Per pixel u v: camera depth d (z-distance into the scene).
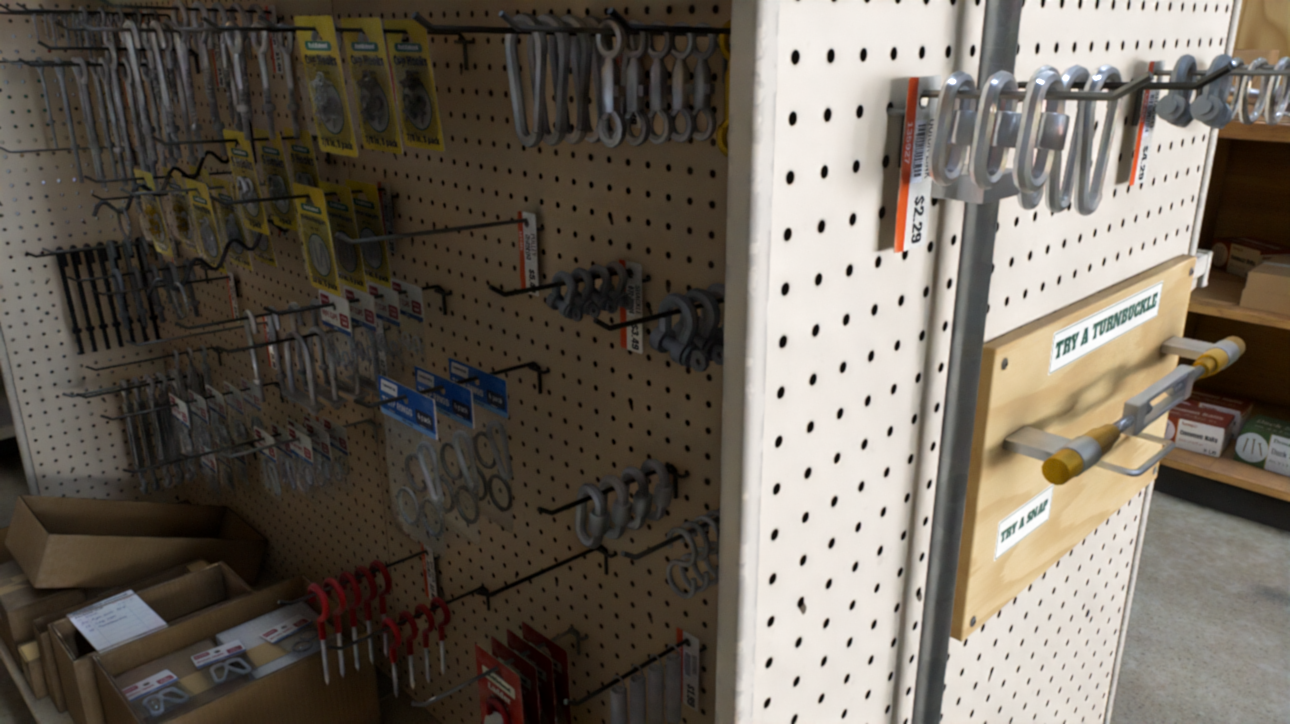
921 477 0.582
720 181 0.786
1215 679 1.691
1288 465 2.199
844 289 0.476
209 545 1.680
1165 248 0.800
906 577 0.600
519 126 0.763
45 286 1.804
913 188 0.480
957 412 0.542
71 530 1.691
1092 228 0.680
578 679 1.116
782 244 0.433
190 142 1.133
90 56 1.459
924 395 0.561
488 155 1.007
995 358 0.587
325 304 1.027
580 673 1.110
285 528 1.695
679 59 0.714
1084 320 0.673
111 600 1.442
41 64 1.461
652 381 0.903
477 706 1.318
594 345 0.953
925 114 0.472
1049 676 0.845
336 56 0.864
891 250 0.499
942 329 0.568
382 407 0.956
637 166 0.851
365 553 1.471
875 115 0.460
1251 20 2.475
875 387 0.519
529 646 1.038
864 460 0.529
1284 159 2.470
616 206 0.883
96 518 1.716
